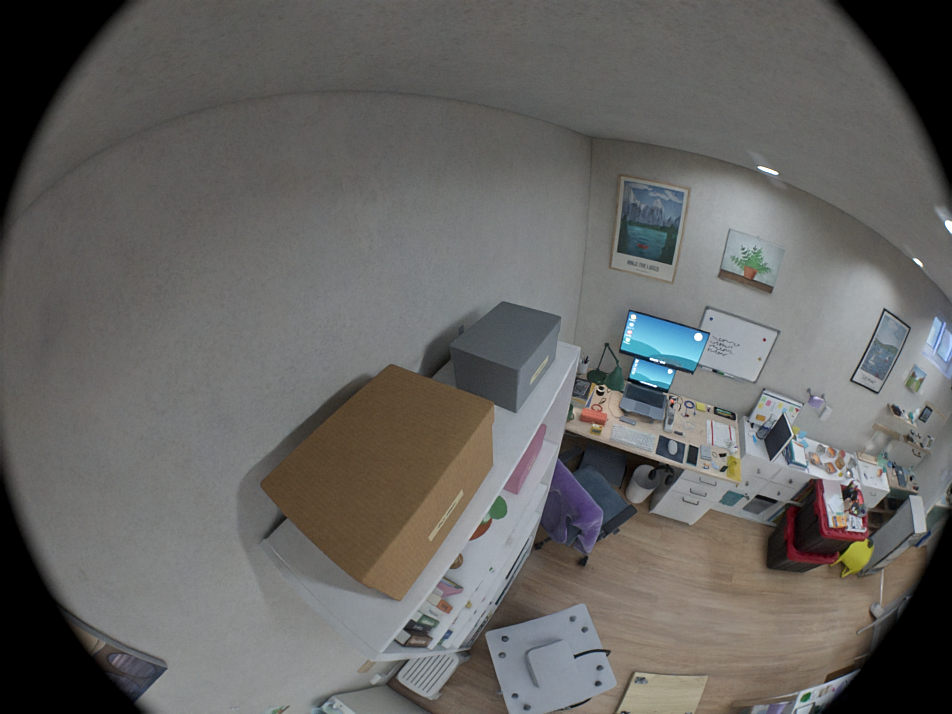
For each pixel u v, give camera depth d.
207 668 0.186
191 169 0.193
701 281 1.570
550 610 1.482
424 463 0.346
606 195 1.635
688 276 1.606
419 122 0.464
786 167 0.527
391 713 0.676
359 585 0.336
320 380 0.460
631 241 1.699
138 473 0.190
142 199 0.152
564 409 0.912
